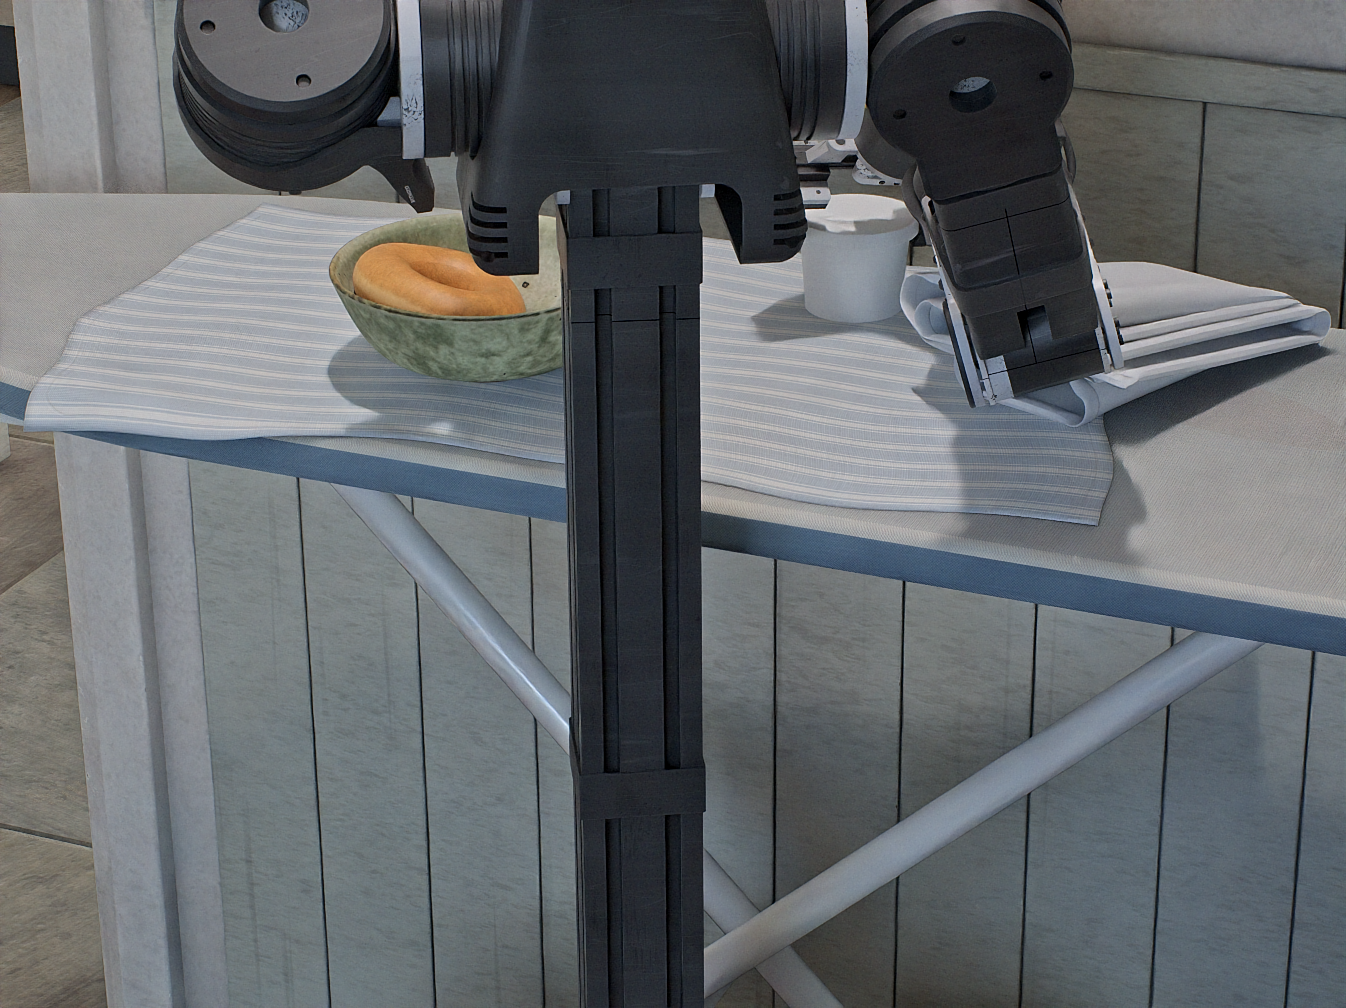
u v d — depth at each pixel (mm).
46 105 2364
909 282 1824
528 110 1433
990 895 2324
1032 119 1489
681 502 1552
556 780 2437
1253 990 2269
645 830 1624
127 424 1836
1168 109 2045
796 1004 2087
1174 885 2261
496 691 2428
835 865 1961
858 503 1709
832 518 1697
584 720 1594
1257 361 1890
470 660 2426
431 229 1926
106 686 2556
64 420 1850
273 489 2437
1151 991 2309
